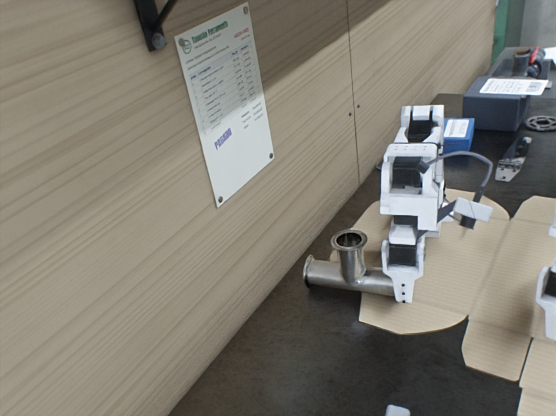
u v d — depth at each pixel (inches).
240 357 28.29
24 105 17.42
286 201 32.75
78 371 21.33
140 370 24.36
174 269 25.03
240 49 26.09
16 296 18.42
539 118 45.39
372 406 24.60
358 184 41.83
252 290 31.29
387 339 27.77
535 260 30.92
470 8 58.57
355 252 28.79
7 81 16.83
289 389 26.08
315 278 30.88
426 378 25.43
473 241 33.16
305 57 31.53
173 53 22.48
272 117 29.71
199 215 25.85
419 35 47.01
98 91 19.67
